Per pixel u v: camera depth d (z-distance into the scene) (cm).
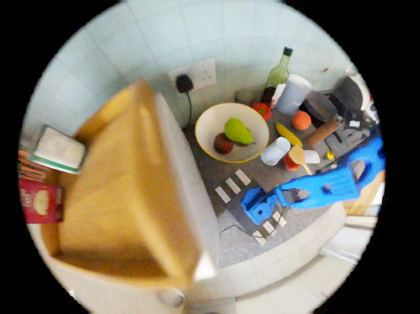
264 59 23.7
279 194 20.9
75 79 11.7
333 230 72.8
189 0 7.2
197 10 9.6
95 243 9.9
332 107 31.5
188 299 81.6
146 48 14.8
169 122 16.8
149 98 13.5
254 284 77.6
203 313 58.6
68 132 21.1
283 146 26.6
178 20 11.1
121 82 19.5
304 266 68.8
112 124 16.8
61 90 11.0
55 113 13.8
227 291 80.1
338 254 42.9
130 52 14.1
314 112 33.7
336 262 39.1
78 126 22.2
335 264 38.3
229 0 7.5
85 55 9.1
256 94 39.5
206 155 40.2
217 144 32.9
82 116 20.6
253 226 27.5
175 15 9.9
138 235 9.5
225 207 33.3
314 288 33.8
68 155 11.5
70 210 12.8
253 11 9.6
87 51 8.7
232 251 28.2
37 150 6.0
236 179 35.5
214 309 62.0
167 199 7.9
